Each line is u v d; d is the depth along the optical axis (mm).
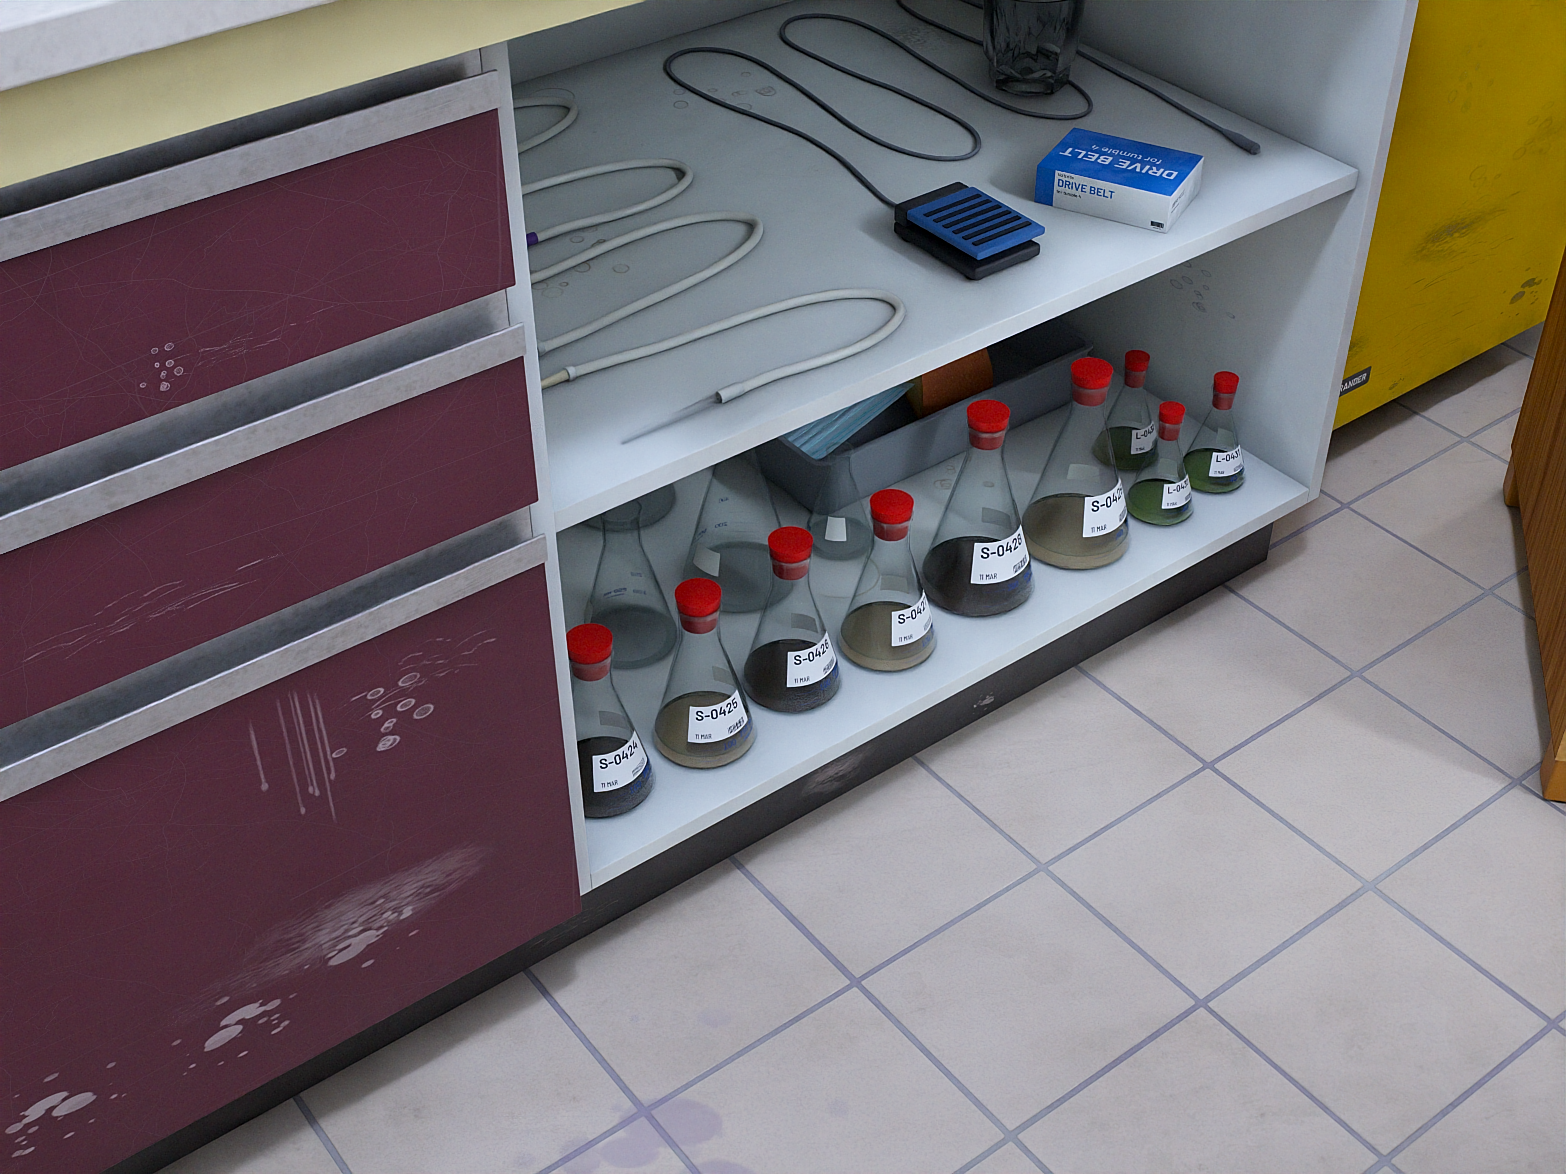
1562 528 1770
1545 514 1850
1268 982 1559
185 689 1136
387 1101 1474
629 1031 1525
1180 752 1771
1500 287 2141
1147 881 1647
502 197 1103
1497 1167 1418
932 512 1868
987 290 1528
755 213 1633
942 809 1717
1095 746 1779
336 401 1098
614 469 1338
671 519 1862
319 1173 1423
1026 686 1831
